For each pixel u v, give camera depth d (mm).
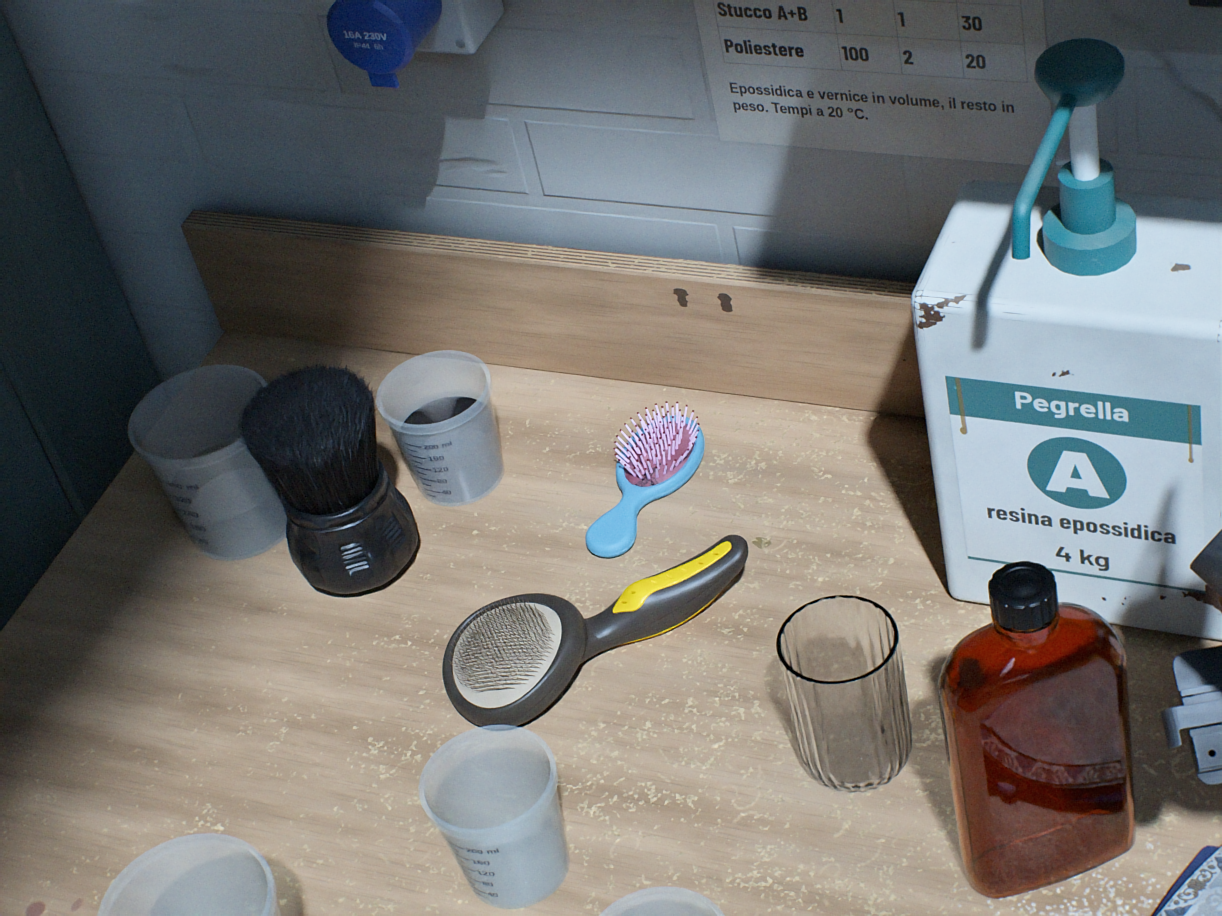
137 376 1819
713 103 1442
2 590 1703
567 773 1363
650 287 1534
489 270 1580
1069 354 1228
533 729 1393
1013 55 1334
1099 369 1227
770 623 1419
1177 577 1314
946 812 1292
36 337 1699
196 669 1482
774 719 1364
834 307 1485
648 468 1518
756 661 1399
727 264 1518
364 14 1367
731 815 1318
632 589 1411
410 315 1642
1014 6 1311
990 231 1270
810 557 1453
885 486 1487
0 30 1617
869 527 1463
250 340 1720
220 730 1440
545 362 1624
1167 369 1210
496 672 1394
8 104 1636
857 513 1474
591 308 1569
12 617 1549
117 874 1371
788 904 1267
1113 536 1310
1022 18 1315
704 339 1549
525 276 1571
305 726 1429
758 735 1357
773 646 1405
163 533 1582
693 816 1323
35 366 1702
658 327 1557
